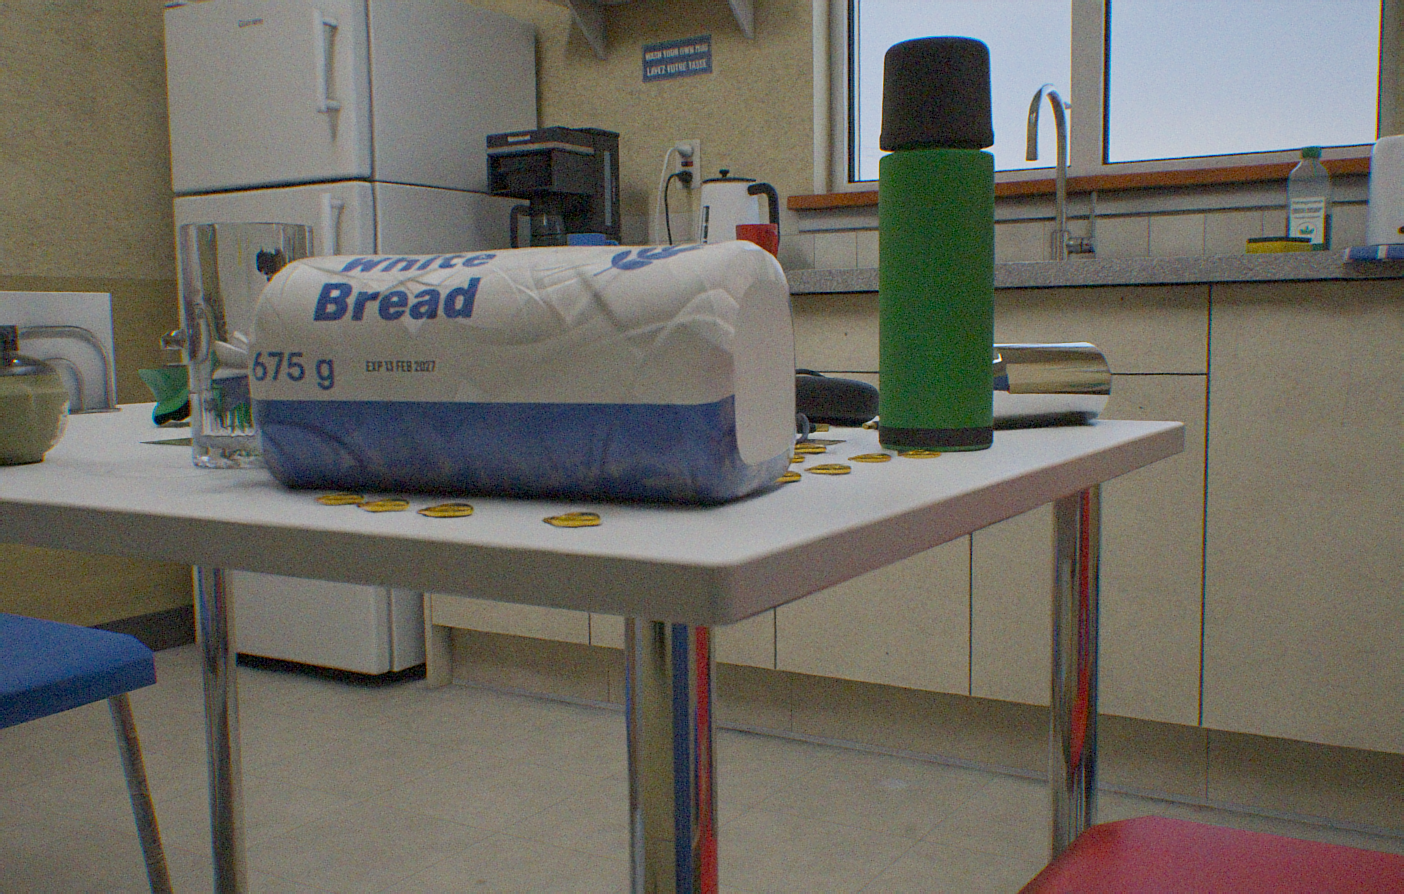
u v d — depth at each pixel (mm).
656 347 629
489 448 672
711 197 2993
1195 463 2204
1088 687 1110
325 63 2995
